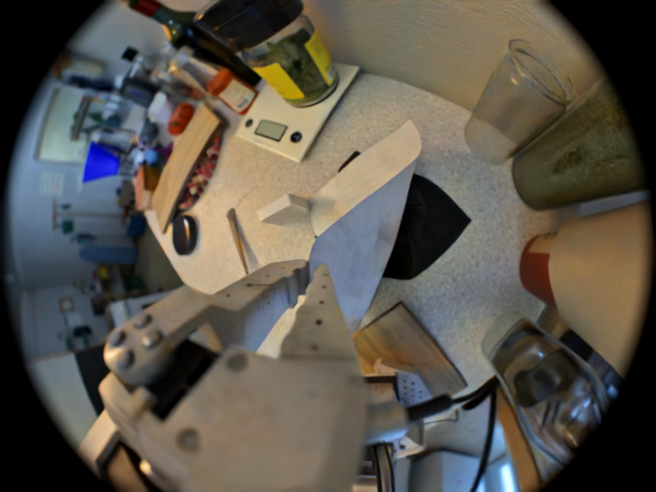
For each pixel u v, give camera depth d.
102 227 1.553
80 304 1.105
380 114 0.201
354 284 0.148
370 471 0.062
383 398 0.124
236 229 0.272
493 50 0.066
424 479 0.529
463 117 0.164
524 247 0.145
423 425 0.133
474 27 0.057
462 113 0.164
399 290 0.201
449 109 0.170
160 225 0.339
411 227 0.177
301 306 0.062
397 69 0.174
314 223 0.216
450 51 0.101
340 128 0.219
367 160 0.175
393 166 0.161
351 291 0.150
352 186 0.186
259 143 0.244
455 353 0.175
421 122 0.184
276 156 0.253
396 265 0.200
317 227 0.212
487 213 0.163
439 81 0.154
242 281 0.073
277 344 0.261
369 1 0.082
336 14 0.113
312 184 0.234
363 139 0.210
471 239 0.171
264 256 0.262
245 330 0.059
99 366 0.501
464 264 0.175
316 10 0.113
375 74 0.205
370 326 0.200
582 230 0.055
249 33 0.087
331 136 0.224
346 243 0.122
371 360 0.200
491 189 0.160
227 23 0.070
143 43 0.159
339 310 0.060
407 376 0.170
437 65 0.131
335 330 0.051
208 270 0.312
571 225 0.071
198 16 0.054
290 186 0.245
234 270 0.285
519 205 0.146
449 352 0.178
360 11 0.100
